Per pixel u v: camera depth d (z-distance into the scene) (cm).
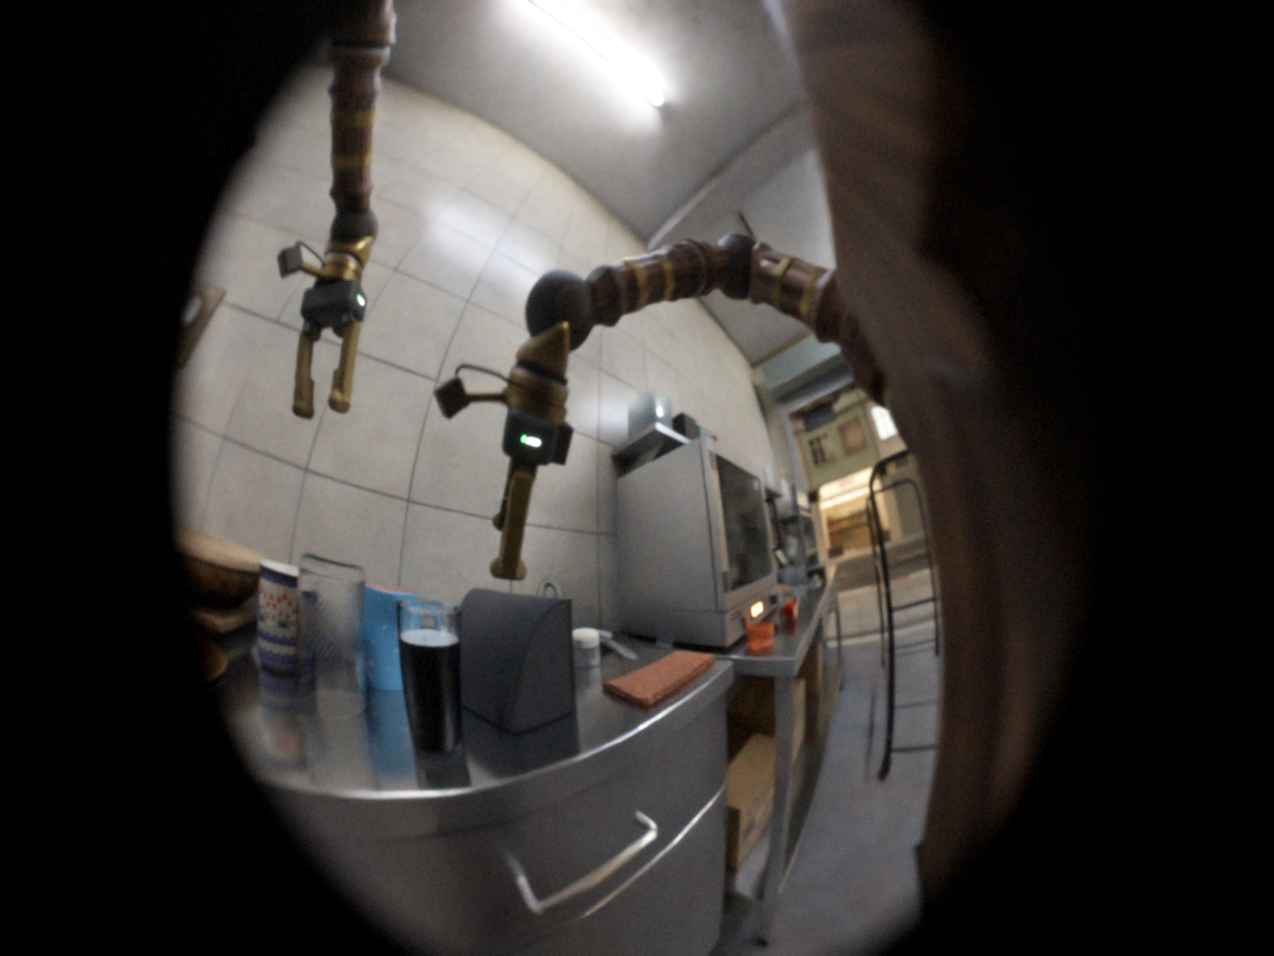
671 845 17.5
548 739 18.4
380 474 39.3
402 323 48.2
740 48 58.3
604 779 16.6
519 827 10.1
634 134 114.9
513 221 88.6
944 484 5.4
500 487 63.5
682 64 73.0
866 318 9.5
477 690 20.5
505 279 79.7
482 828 8.2
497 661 22.0
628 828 15.9
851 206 6.1
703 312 246.2
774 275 24.4
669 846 17.3
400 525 40.9
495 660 22.1
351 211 10.7
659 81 83.4
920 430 6.8
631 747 20.0
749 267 29.0
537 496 71.2
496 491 62.3
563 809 13.3
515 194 93.1
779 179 133.6
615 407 106.8
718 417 187.9
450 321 60.7
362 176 9.1
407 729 11.8
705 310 254.7
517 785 11.6
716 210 153.9
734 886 20.5
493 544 57.8
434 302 57.0
